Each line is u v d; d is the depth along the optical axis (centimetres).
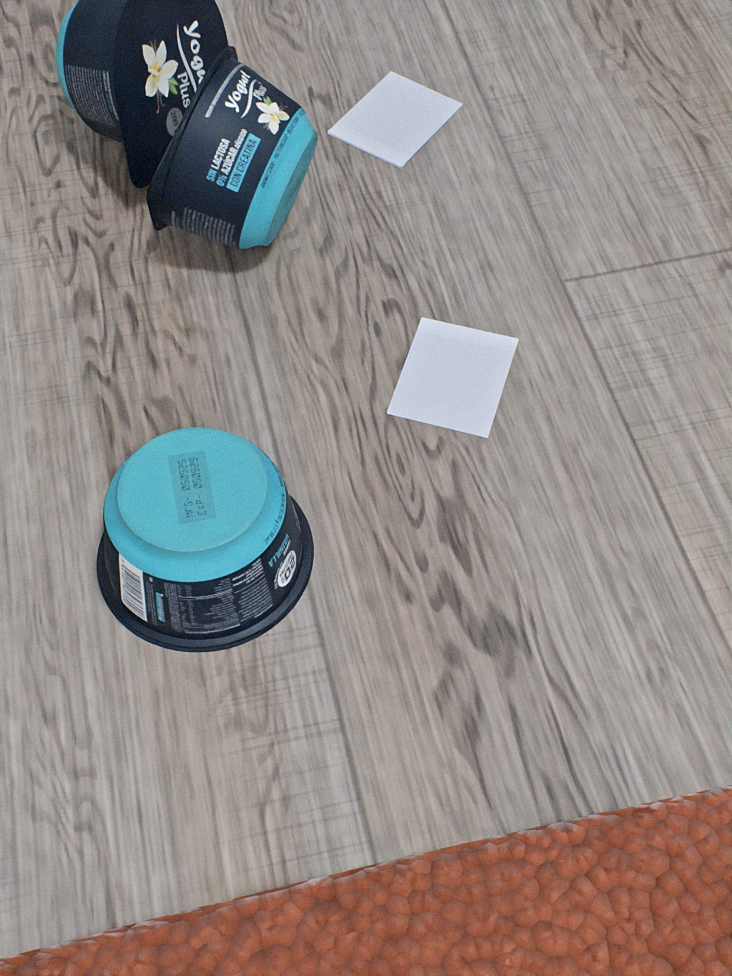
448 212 71.8
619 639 56.3
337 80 78.4
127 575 54.2
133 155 69.6
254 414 63.7
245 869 50.7
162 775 52.9
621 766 52.9
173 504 53.5
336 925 48.7
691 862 50.0
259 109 63.8
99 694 55.0
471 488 61.0
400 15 81.9
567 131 75.5
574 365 65.3
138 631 56.6
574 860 50.1
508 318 67.2
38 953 48.5
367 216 71.8
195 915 49.0
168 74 70.5
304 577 58.0
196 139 62.9
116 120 69.4
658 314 67.2
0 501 60.9
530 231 70.9
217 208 64.7
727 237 70.3
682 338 66.2
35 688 55.3
